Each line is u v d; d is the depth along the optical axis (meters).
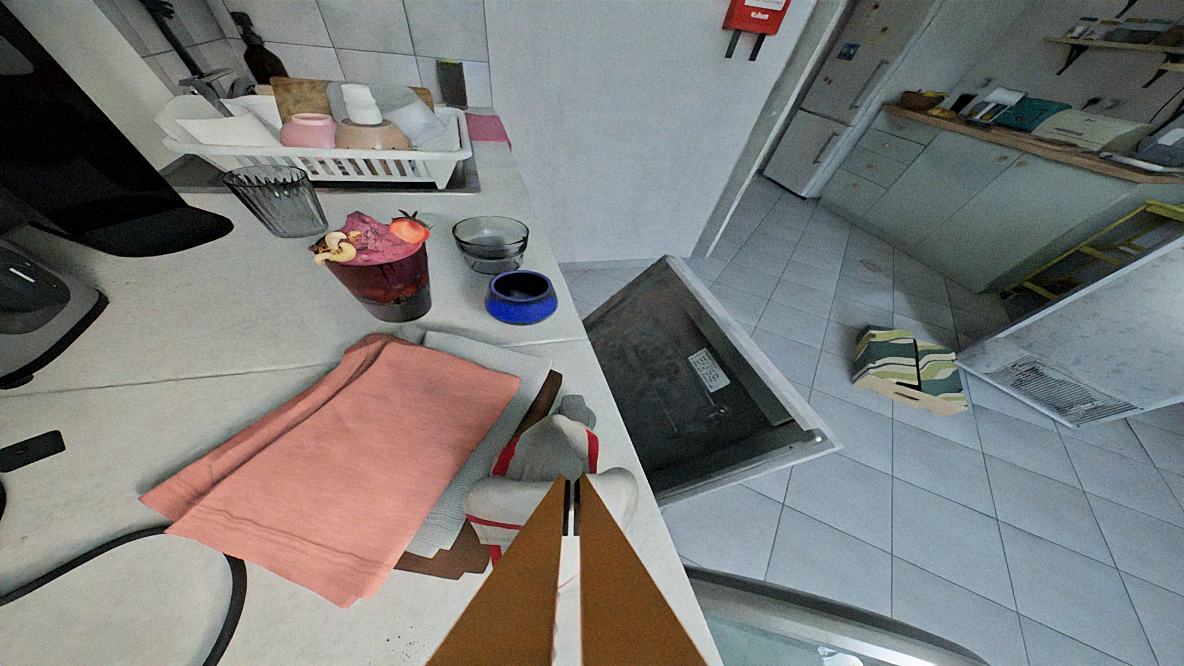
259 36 0.921
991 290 2.237
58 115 0.390
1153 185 1.632
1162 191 1.694
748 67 1.293
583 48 1.136
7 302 0.281
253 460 0.253
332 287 0.437
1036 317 1.407
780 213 2.906
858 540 1.051
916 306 2.060
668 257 0.849
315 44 0.988
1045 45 2.180
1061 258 1.948
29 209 0.413
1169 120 1.826
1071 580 1.031
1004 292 2.303
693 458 0.643
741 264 2.208
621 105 1.305
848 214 2.928
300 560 0.222
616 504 0.199
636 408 0.784
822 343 1.718
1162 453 1.428
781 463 0.564
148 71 0.639
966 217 2.183
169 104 0.524
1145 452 1.422
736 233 2.534
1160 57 1.831
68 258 0.425
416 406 0.292
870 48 2.422
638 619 0.069
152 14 0.684
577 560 0.173
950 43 2.285
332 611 0.216
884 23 2.323
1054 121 1.996
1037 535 1.121
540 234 0.591
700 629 0.228
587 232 1.769
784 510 1.094
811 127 2.918
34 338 0.304
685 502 1.080
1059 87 2.152
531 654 0.061
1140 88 1.897
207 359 0.341
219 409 0.304
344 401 0.296
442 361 0.324
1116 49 1.949
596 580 0.081
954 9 2.120
